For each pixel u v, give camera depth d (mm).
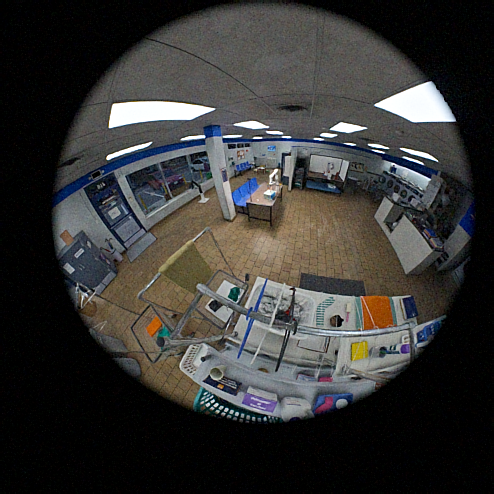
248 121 2041
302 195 5059
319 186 5477
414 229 1436
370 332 147
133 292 1243
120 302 897
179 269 600
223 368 251
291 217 3651
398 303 575
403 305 500
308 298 793
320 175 5188
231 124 2179
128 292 1183
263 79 528
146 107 437
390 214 2600
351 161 5356
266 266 2220
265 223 3427
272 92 756
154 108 520
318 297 968
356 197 4908
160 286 1592
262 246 2681
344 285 1673
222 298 304
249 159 9778
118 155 1279
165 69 190
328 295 965
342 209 3978
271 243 2755
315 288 1735
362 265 1954
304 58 268
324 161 5335
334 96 646
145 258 2089
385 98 334
